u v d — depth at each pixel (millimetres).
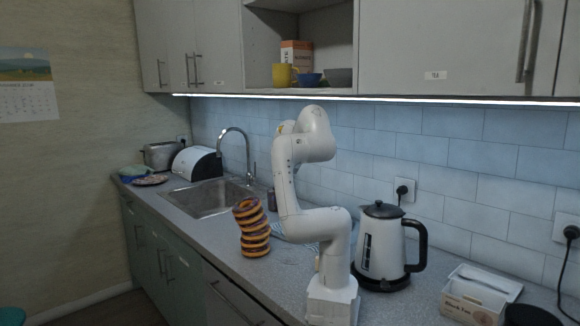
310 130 869
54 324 2167
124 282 2480
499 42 662
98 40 2139
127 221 2309
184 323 1701
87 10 2076
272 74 1338
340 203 1523
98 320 2196
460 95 755
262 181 1984
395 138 1249
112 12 2165
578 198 866
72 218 2198
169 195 1886
